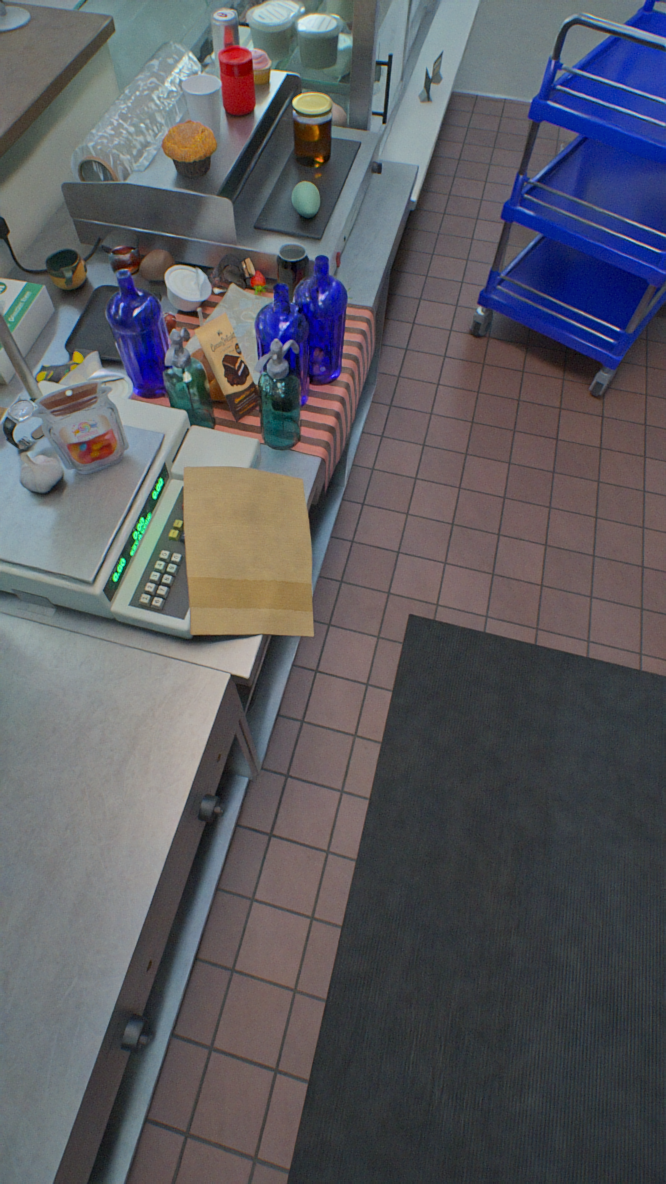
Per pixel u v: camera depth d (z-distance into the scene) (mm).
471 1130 1380
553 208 2025
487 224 2961
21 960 779
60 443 932
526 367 2512
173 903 945
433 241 2899
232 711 1045
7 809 864
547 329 2322
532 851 1650
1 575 945
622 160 2268
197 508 1016
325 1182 1339
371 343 1384
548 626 1970
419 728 1806
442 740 1789
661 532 2138
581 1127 1383
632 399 2430
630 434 2346
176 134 1235
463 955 1538
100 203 1337
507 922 1572
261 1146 1374
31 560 915
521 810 1699
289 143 1530
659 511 2179
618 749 1778
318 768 1761
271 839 1673
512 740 1790
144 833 850
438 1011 1484
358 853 1648
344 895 1609
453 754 1771
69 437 924
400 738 1792
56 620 1001
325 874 1632
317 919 1583
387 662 1912
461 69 3676
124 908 807
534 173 3164
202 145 1234
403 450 2308
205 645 981
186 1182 1346
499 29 3920
